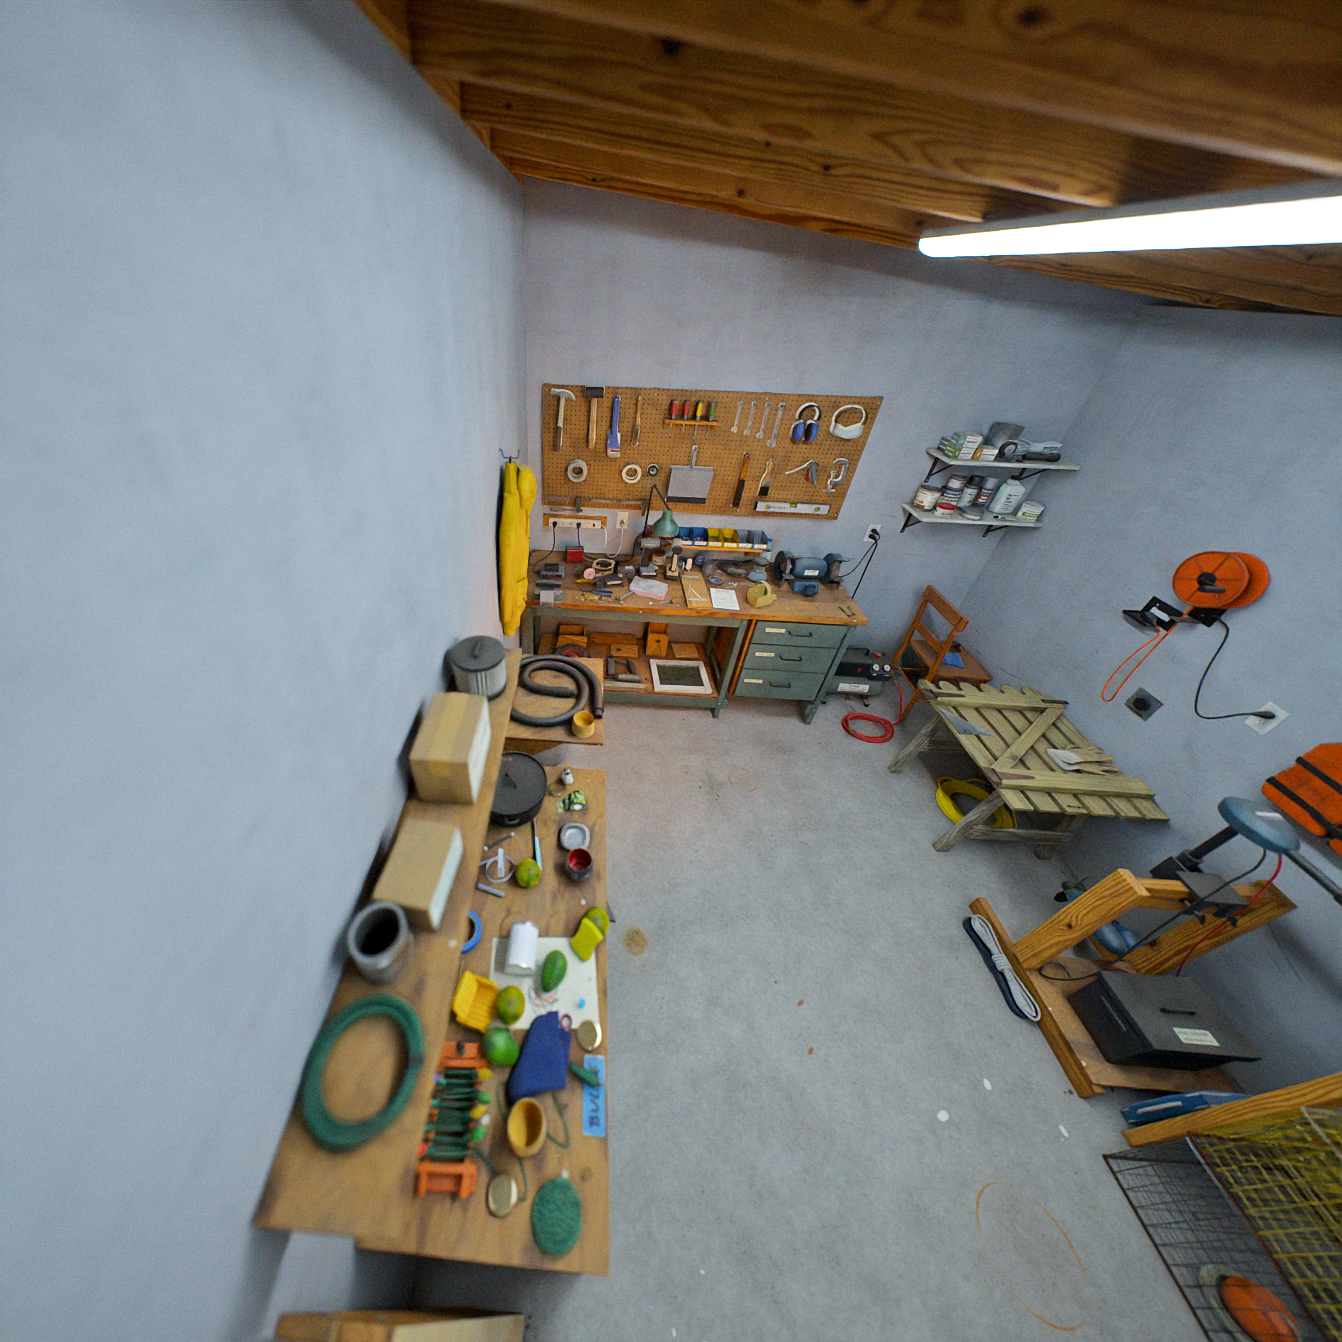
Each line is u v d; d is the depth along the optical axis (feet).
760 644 9.528
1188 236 2.839
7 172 1.019
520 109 4.052
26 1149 1.169
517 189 6.902
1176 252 4.297
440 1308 3.995
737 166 4.165
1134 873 7.352
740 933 7.348
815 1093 5.929
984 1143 5.619
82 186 1.167
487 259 5.343
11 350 1.045
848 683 11.011
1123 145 3.026
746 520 10.211
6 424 1.044
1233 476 6.491
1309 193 2.314
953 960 7.125
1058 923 6.325
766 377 8.625
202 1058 1.736
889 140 3.082
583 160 5.185
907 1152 5.547
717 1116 5.746
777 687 10.135
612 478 9.794
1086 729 8.163
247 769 1.885
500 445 6.762
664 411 8.990
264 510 1.895
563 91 3.053
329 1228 2.055
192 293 1.500
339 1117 2.322
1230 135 2.074
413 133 3.120
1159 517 7.302
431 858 3.049
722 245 7.594
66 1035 1.249
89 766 1.267
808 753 10.152
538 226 7.611
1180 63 1.968
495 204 5.574
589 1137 3.639
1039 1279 4.861
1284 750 5.878
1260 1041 5.934
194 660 1.593
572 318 8.301
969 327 7.996
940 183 4.142
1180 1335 4.621
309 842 2.370
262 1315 2.208
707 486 9.620
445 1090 3.709
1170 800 6.965
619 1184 5.300
